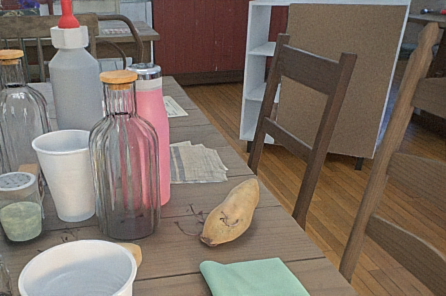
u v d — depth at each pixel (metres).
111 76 0.523
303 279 0.533
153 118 0.622
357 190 2.335
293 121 2.574
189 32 4.174
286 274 0.538
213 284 0.496
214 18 4.154
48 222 0.662
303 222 1.245
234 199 0.594
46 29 1.752
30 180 0.588
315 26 2.295
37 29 1.745
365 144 2.446
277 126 1.356
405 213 2.114
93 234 0.630
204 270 0.524
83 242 0.394
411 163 0.793
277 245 0.597
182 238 0.616
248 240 0.609
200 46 4.256
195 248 0.594
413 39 3.594
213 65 4.369
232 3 4.118
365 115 2.378
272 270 0.546
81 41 0.676
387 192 2.309
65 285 0.403
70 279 0.404
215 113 3.602
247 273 0.540
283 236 0.617
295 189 2.358
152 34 2.458
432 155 2.735
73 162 0.601
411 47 3.348
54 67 0.683
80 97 0.699
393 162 0.837
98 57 2.501
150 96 0.611
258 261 0.561
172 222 0.655
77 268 0.403
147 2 3.948
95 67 0.700
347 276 0.982
